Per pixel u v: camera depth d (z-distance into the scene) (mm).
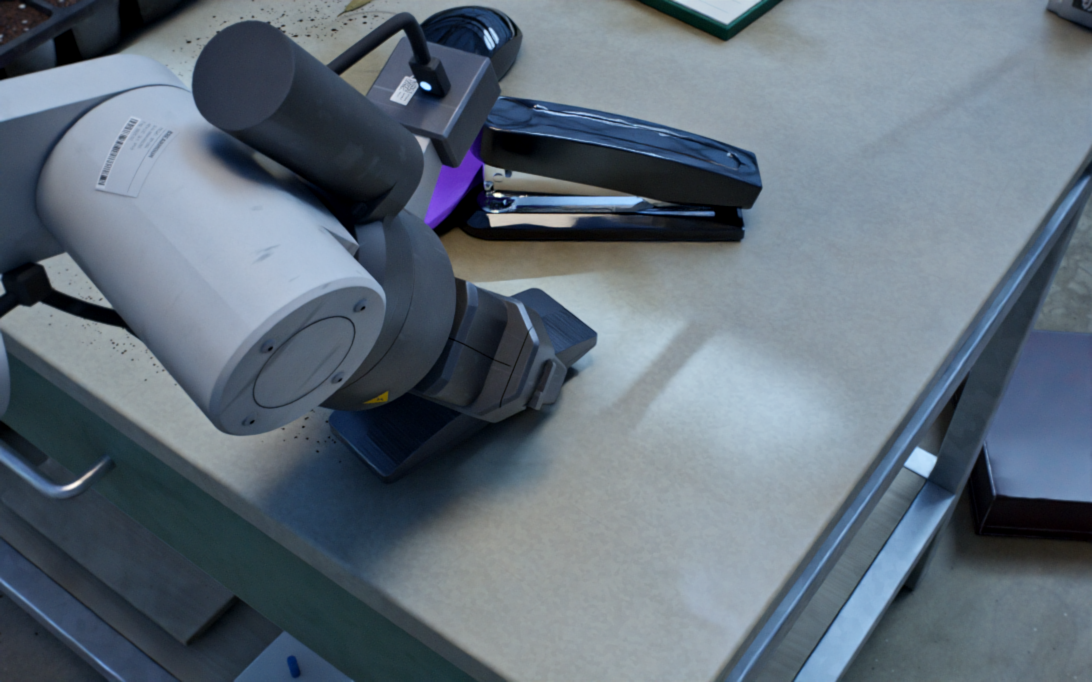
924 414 839
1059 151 787
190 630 1189
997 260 718
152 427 624
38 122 370
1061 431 1548
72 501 1287
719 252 717
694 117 802
